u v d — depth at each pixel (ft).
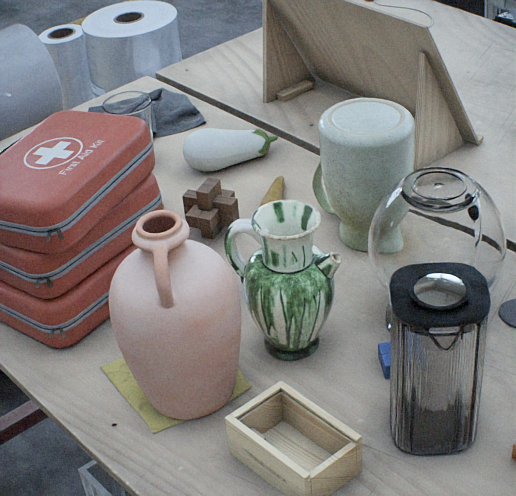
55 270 4.407
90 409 4.310
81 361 4.574
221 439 4.111
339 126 4.756
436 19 7.462
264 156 5.941
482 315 3.534
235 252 4.340
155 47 9.148
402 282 3.727
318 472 3.687
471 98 6.364
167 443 4.114
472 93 6.421
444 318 3.539
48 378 4.493
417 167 5.662
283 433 4.090
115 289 3.914
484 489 3.761
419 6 7.695
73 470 7.543
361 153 4.664
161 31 9.115
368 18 5.442
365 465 3.929
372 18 5.408
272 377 4.394
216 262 3.945
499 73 6.642
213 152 5.689
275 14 6.215
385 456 3.958
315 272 4.207
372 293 4.815
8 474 7.539
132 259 3.935
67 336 4.590
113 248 4.665
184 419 4.199
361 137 4.648
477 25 7.332
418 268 3.788
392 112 4.835
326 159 4.822
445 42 7.102
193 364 3.919
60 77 10.097
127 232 4.707
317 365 4.434
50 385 4.454
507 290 4.746
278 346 4.425
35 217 4.182
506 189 5.463
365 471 3.902
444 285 3.662
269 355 4.514
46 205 4.163
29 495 7.350
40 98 7.551
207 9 14.901
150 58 9.177
